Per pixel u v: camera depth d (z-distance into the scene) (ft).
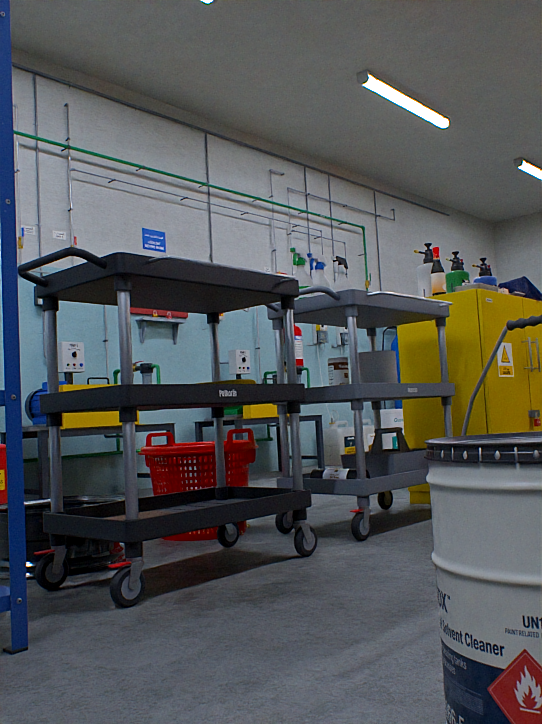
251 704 3.697
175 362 17.385
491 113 19.660
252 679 4.050
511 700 2.790
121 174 16.701
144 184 17.181
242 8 13.967
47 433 12.690
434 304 9.737
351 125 19.952
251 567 7.089
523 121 20.342
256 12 14.132
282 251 20.734
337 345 22.272
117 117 16.768
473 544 2.926
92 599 6.136
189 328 17.819
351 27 14.875
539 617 2.737
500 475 2.838
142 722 3.549
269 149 20.724
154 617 5.458
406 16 14.574
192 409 17.648
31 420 13.870
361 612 5.282
